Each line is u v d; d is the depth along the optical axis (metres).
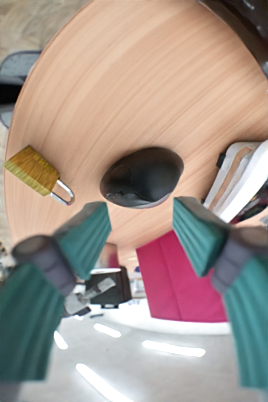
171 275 0.280
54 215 0.205
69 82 0.066
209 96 0.087
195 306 0.188
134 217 0.249
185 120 0.108
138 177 0.111
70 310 0.202
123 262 0.669
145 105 0.093
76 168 0.138
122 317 2.787
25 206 0.174
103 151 0.127
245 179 0.113
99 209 0.062
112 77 0.070
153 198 0.116
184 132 0.120
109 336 1.822
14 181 0.132
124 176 0.116
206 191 0.216
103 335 1.879
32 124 0.087
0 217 1.274
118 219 0.246
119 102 0.089
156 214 0.253
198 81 0.075
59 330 1.969
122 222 0.259
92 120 0.098
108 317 3.170
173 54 0.055
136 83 0.076
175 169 0.116
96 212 0.058
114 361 0.823
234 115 0.103
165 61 0.060
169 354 0.897
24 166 0.087
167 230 0.339
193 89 0.082
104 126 0.105
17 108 0.070
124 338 1.691
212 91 0.082
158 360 0.781
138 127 0.111
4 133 0.576
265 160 0.088
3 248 2.146
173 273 0.277
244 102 0.088
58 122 0.093
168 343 1.256
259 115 0.099
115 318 2.943
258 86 0.069
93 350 1.148
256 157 0.090
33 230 0.240
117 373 0.529
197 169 0.168
